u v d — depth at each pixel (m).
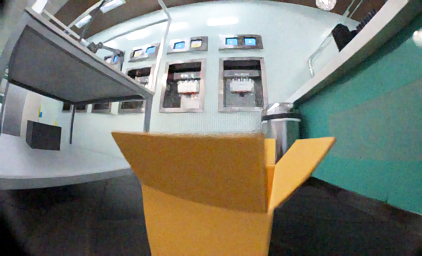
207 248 0.207
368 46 0.368
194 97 1.999
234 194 0.183
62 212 0.271
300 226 0.465
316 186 0.924
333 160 0.742
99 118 1.778
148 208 0.282
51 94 0.876
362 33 0.360
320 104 0.948
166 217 0.257
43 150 0.461
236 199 0.188
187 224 0.235
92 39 2.320
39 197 0.234
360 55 0.443
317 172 0.923
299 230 0.436
